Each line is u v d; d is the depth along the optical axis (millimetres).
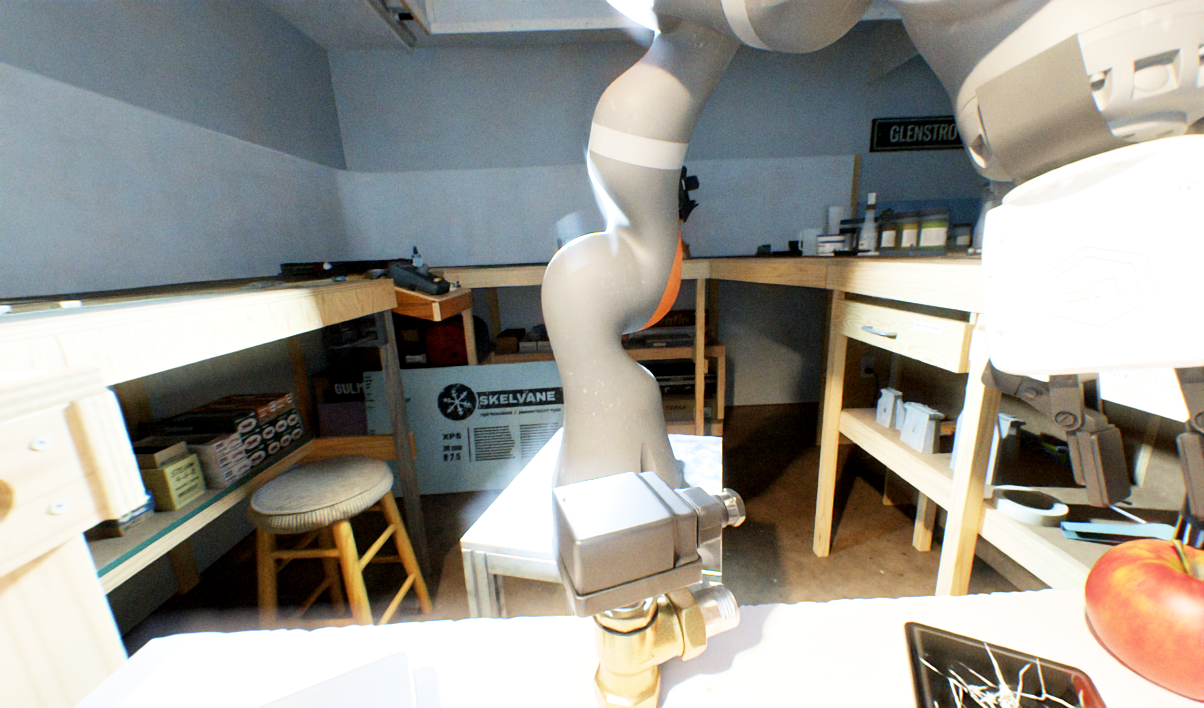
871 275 1187
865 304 1234
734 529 1783
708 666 238
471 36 2470
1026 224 244
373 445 1491
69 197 1257
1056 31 210
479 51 2587
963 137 267
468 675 238
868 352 2383
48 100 1218
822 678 229
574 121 2686
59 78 1265
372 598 1495
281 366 2089
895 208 2841
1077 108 209
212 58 1782
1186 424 210
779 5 341
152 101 1530
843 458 2334
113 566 872
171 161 1566
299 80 2310
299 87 2308
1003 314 255
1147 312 206
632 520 183
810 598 1421
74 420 247
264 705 206
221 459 1143
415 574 1364
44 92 1210
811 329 3021
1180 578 208
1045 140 225
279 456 1329
